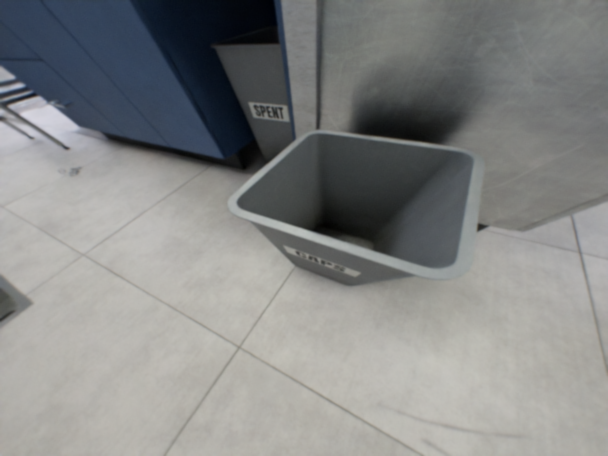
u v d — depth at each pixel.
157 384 0.366
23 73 0.693
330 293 0.446
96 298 0.485
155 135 0.714
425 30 0.206
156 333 0.422
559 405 0.308
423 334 0.382
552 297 0.405
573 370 0.332
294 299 0.444
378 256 0.156
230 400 0.344
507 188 0.326
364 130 0.336
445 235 0.187
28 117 1.408
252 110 0.551
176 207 0.672
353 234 0.527
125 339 0.420
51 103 0.750
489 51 0.201
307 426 0.316
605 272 0.427
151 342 0.412
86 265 0.550
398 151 0.267
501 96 0.228
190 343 0.405
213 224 0.609
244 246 0.547
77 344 0.421
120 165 0.880
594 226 0.498
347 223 0.490
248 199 0.232
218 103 0.547
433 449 0.290
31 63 0.614
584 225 0.502
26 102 1.695
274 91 0.469
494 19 0.182
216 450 0.307
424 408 0.318
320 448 0.300
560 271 0.436
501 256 0.469
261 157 0.827
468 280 0.440
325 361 0.368
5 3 0.437
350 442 0.301
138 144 0.974
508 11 0.176
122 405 0.351
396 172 0.298
